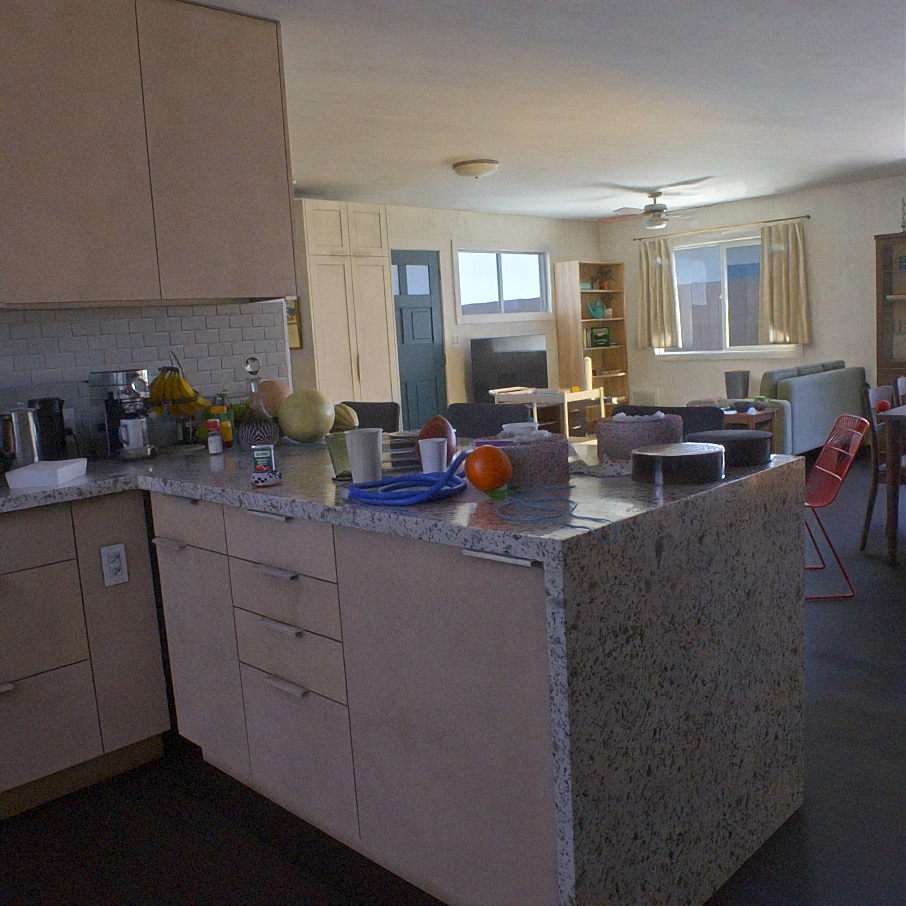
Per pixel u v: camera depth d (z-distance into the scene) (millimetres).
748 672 1912
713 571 1768
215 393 3346
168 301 3196
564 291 9207
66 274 2605
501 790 1614
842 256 7971
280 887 1988
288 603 2044
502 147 5525
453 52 3582
